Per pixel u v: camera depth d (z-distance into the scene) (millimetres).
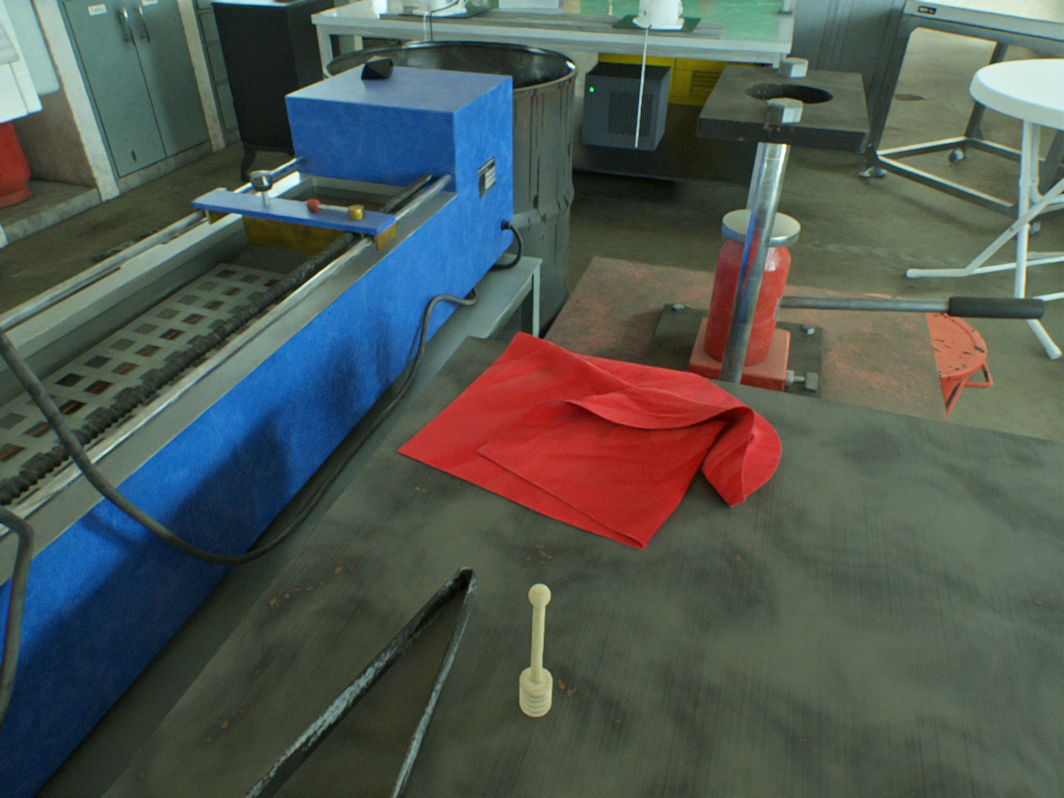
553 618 530
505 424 715
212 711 471
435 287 1181
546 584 556
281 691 482
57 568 582
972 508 625
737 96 868
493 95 1261
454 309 1278
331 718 452
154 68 3494
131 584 663
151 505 667
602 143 3346
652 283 1365
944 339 1586
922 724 466
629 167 3107
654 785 434
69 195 3248
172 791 430
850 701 479
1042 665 502
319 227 1054
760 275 889
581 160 3180
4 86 306
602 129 3312
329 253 943
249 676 491
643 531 590
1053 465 672
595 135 3336
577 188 3564
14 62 309
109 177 3376
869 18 3659
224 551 784
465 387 768
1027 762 447
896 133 4346
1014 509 625
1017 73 2360
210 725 463
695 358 1068
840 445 694
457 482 648
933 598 547
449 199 1170
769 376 1032
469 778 437
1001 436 706
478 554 580
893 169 3528
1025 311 979
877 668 499
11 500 577
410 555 579
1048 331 2464
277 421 831
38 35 360
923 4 3198
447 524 606
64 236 3058
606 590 551
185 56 3658
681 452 662
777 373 1037
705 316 1231
